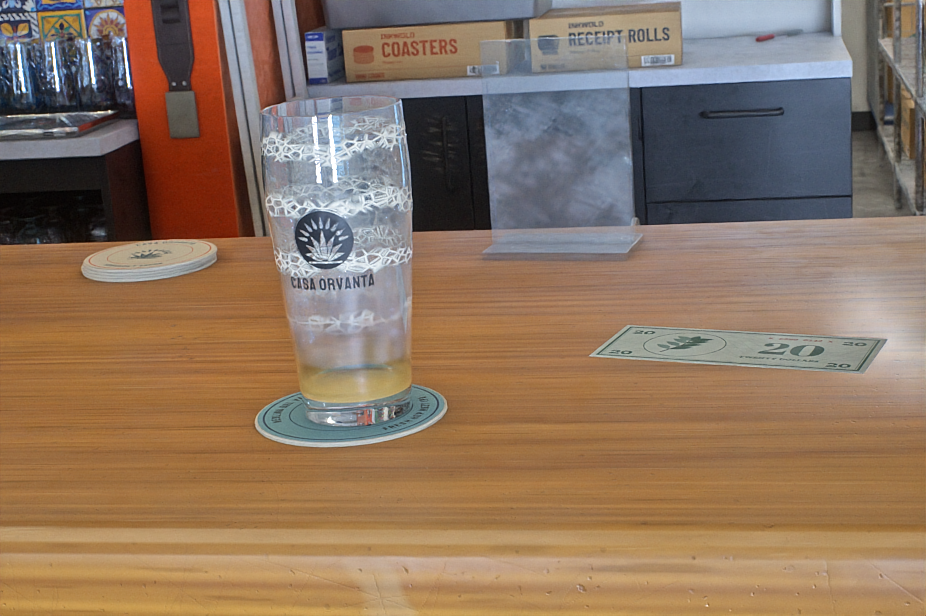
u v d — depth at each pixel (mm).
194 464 793
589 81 3514
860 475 717
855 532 661
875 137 7860
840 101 3450
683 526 677
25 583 731
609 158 3571
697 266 1113
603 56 3539
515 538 686
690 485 719
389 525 702
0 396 929
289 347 987
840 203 3508
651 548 674
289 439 813
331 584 703
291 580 706
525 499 717
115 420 870
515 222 3648
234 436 830
